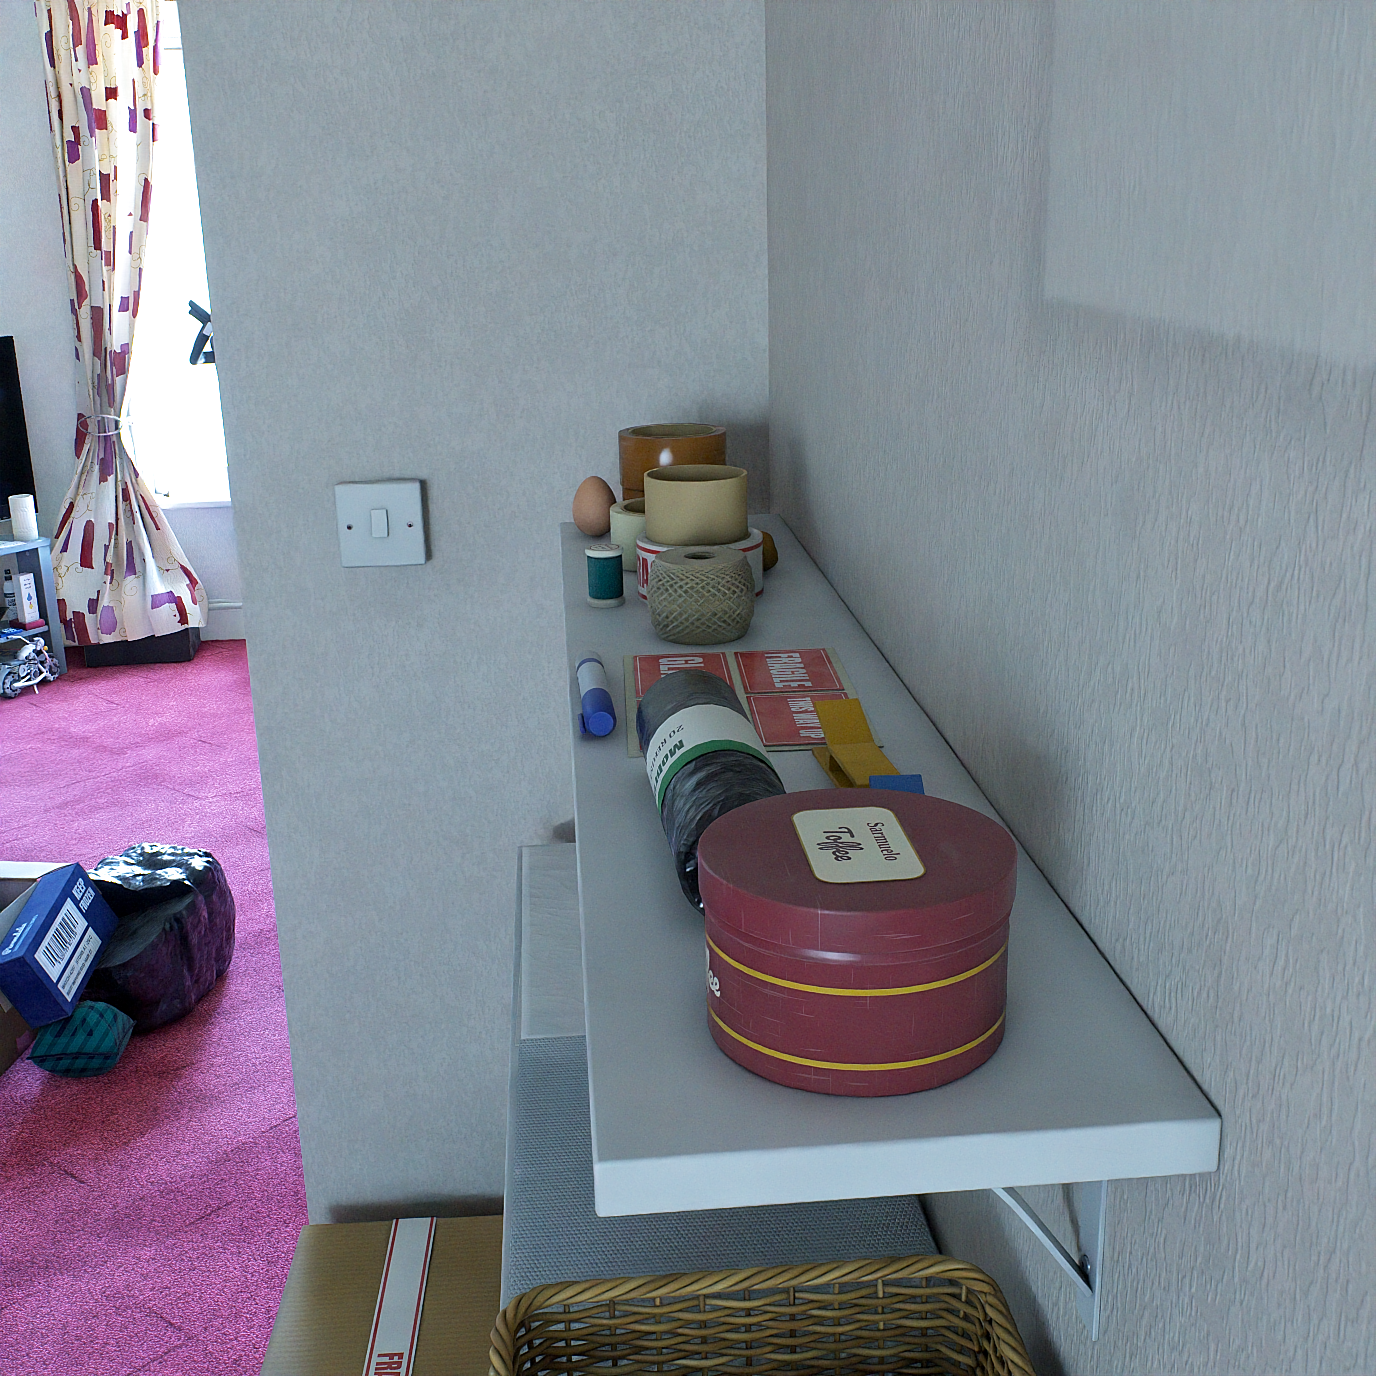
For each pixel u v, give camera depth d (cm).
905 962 56.3
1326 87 45.6
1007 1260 87.0
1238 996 54.7
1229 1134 56.1
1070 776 71.9
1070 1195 75.0
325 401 161.8
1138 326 61.0
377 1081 184.4
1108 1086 58.4
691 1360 83.7
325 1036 182.2
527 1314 81.6
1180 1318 61.6
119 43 537.6
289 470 163.5
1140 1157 56.3
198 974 333.6
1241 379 52.1
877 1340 84.8
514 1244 105.0
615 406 164.5
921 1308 84.2
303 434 162.6
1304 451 48.0
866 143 109.9
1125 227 61.8
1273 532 50.3
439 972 181.1
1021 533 77.7
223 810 445.4
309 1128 185.4
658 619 116.4
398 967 180.5
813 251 133.7
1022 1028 62.5
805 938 56.3
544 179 157.5
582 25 153.7
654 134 157.1
